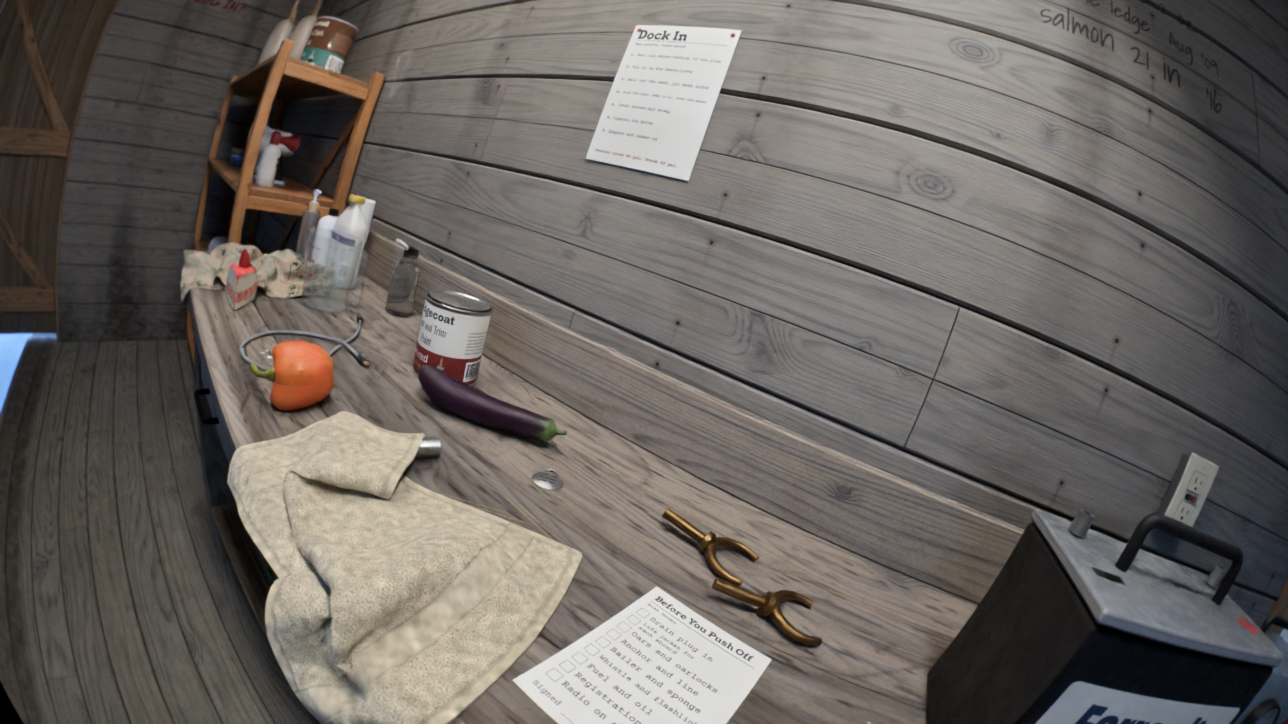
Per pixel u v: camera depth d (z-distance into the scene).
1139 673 0.130
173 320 1.518
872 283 0.586
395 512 0.335
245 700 0.491
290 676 0.187
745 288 0.663
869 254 0.587
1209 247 0.353
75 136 0.629
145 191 1.164
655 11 0.723
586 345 0.734
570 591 0.351
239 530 0.764
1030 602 0.236
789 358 0.636
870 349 0.588
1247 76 0.258
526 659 0.264
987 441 0.518
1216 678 0.091
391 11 1.186
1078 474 0.457
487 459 0.507
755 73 0.648
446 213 0.958
